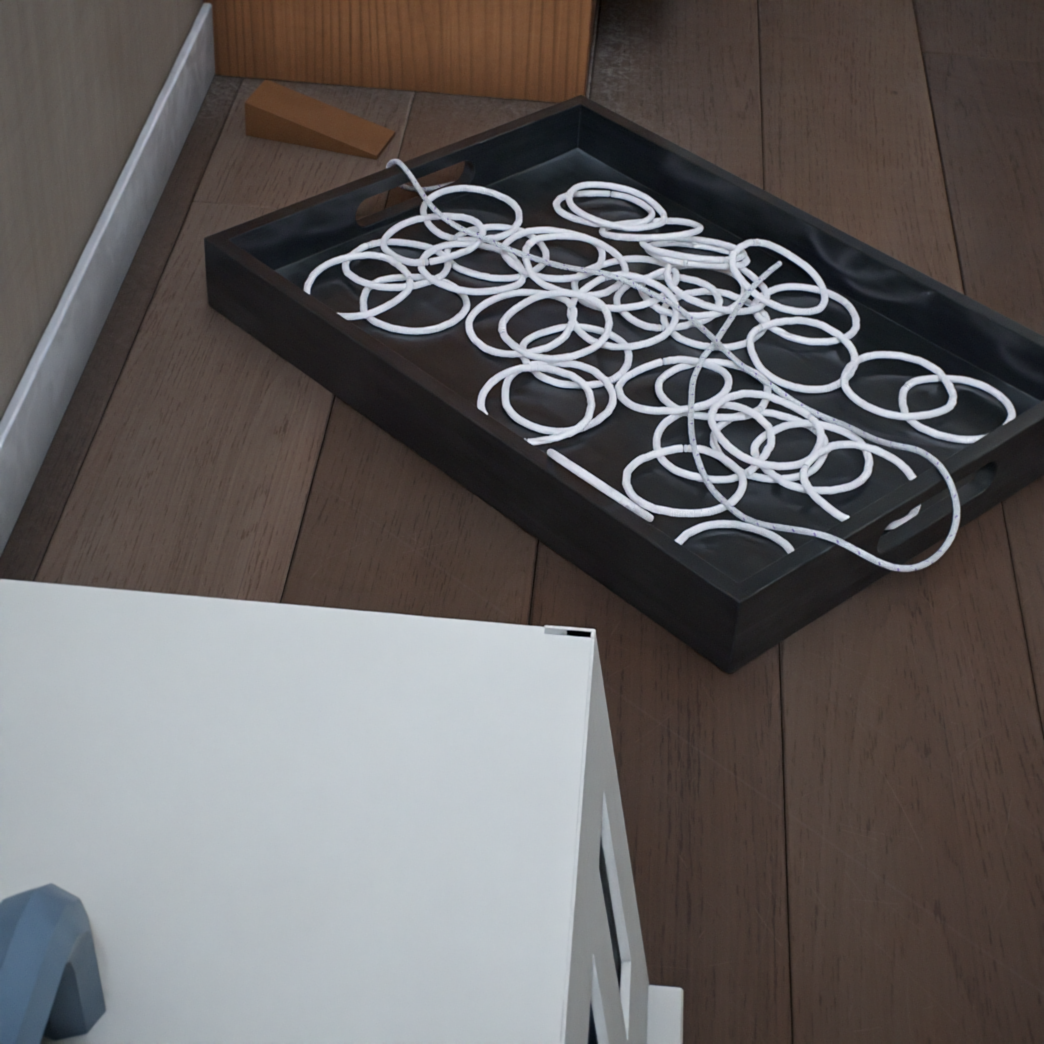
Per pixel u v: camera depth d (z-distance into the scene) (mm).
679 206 1398
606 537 1074
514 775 561
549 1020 496
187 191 1409
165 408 1205
